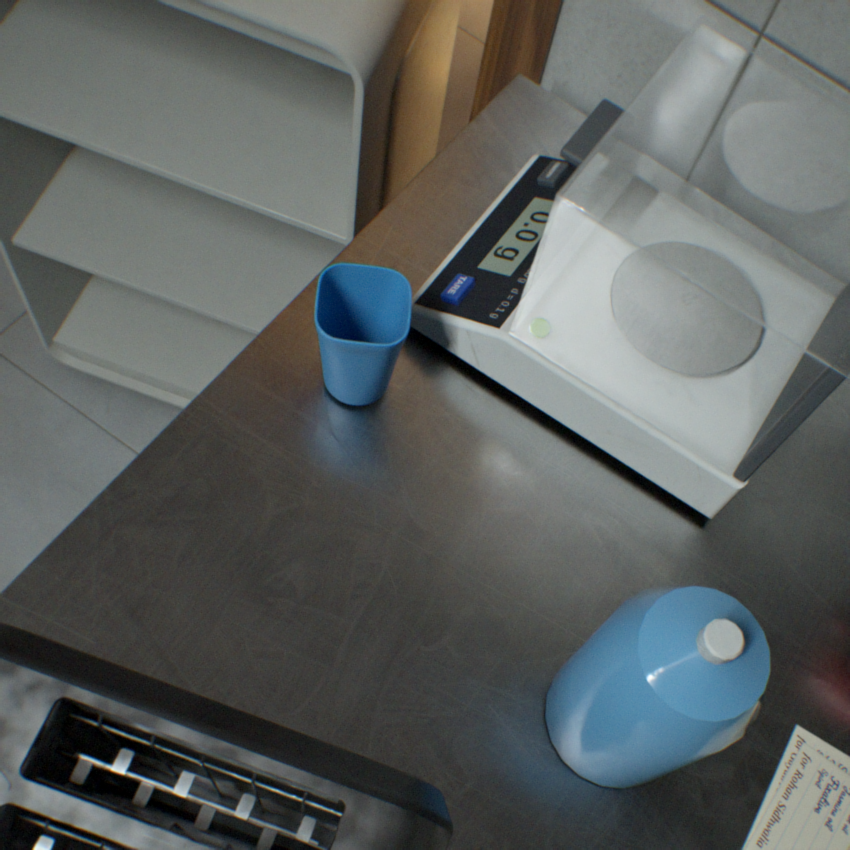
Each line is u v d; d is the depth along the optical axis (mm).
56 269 1572
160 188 1485
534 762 665
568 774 666
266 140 1211
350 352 662
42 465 1622
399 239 809
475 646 689
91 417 1668
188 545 682
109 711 461
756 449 660
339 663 669
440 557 710
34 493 1602
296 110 1237
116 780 589
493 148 862
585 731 602
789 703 712
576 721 608
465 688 677
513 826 647
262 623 670
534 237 763
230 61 1249
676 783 676
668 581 733
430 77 1231
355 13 927
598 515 744
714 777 682
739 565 748
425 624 689
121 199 1466
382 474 727
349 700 660
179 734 462
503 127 873
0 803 439
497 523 727
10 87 1177
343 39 913
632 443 724
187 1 937
